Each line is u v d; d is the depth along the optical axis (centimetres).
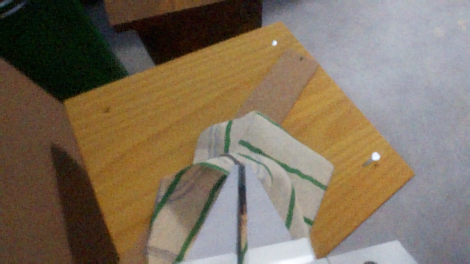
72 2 45.3
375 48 100.2
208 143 24.6
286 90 30.4
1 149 20.8
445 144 82.6
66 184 27.8
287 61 32.8
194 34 69.0
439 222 69.0
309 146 28.5
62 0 42.2
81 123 25.3
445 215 70.3
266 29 36.7
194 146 26.2
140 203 22.7
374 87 89.7
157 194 21.4
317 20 102.6
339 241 24.1
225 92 30.2
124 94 27.8
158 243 20.2
